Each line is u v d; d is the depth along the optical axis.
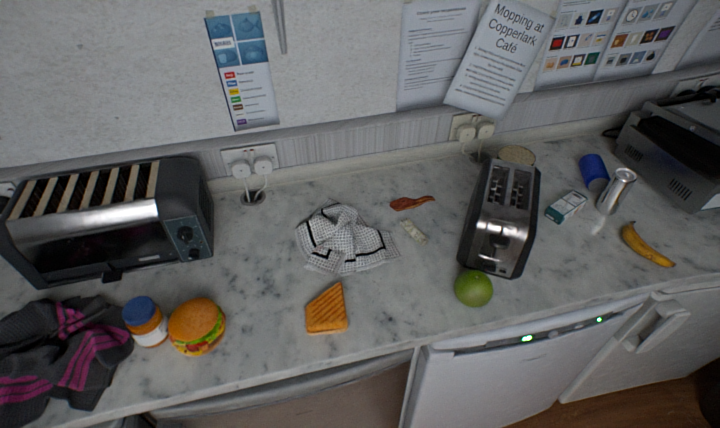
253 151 1.104
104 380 0.827
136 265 1.014
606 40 1.188
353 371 0.904
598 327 1.072
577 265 1.026
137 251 0.982
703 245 1.065
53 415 0.800
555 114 1.281
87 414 0.797
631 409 1.625
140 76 0.963
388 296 0.971
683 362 1.520
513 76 1.148
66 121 0.995
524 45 1.106
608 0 1.103
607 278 0.996
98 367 0.845
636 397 1.656
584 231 1.107
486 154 1.356
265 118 1.107
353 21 0.988
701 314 1.203
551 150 1.368
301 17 0.954
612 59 1.240
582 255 1.048
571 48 1.179
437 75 1.140
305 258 1.055
